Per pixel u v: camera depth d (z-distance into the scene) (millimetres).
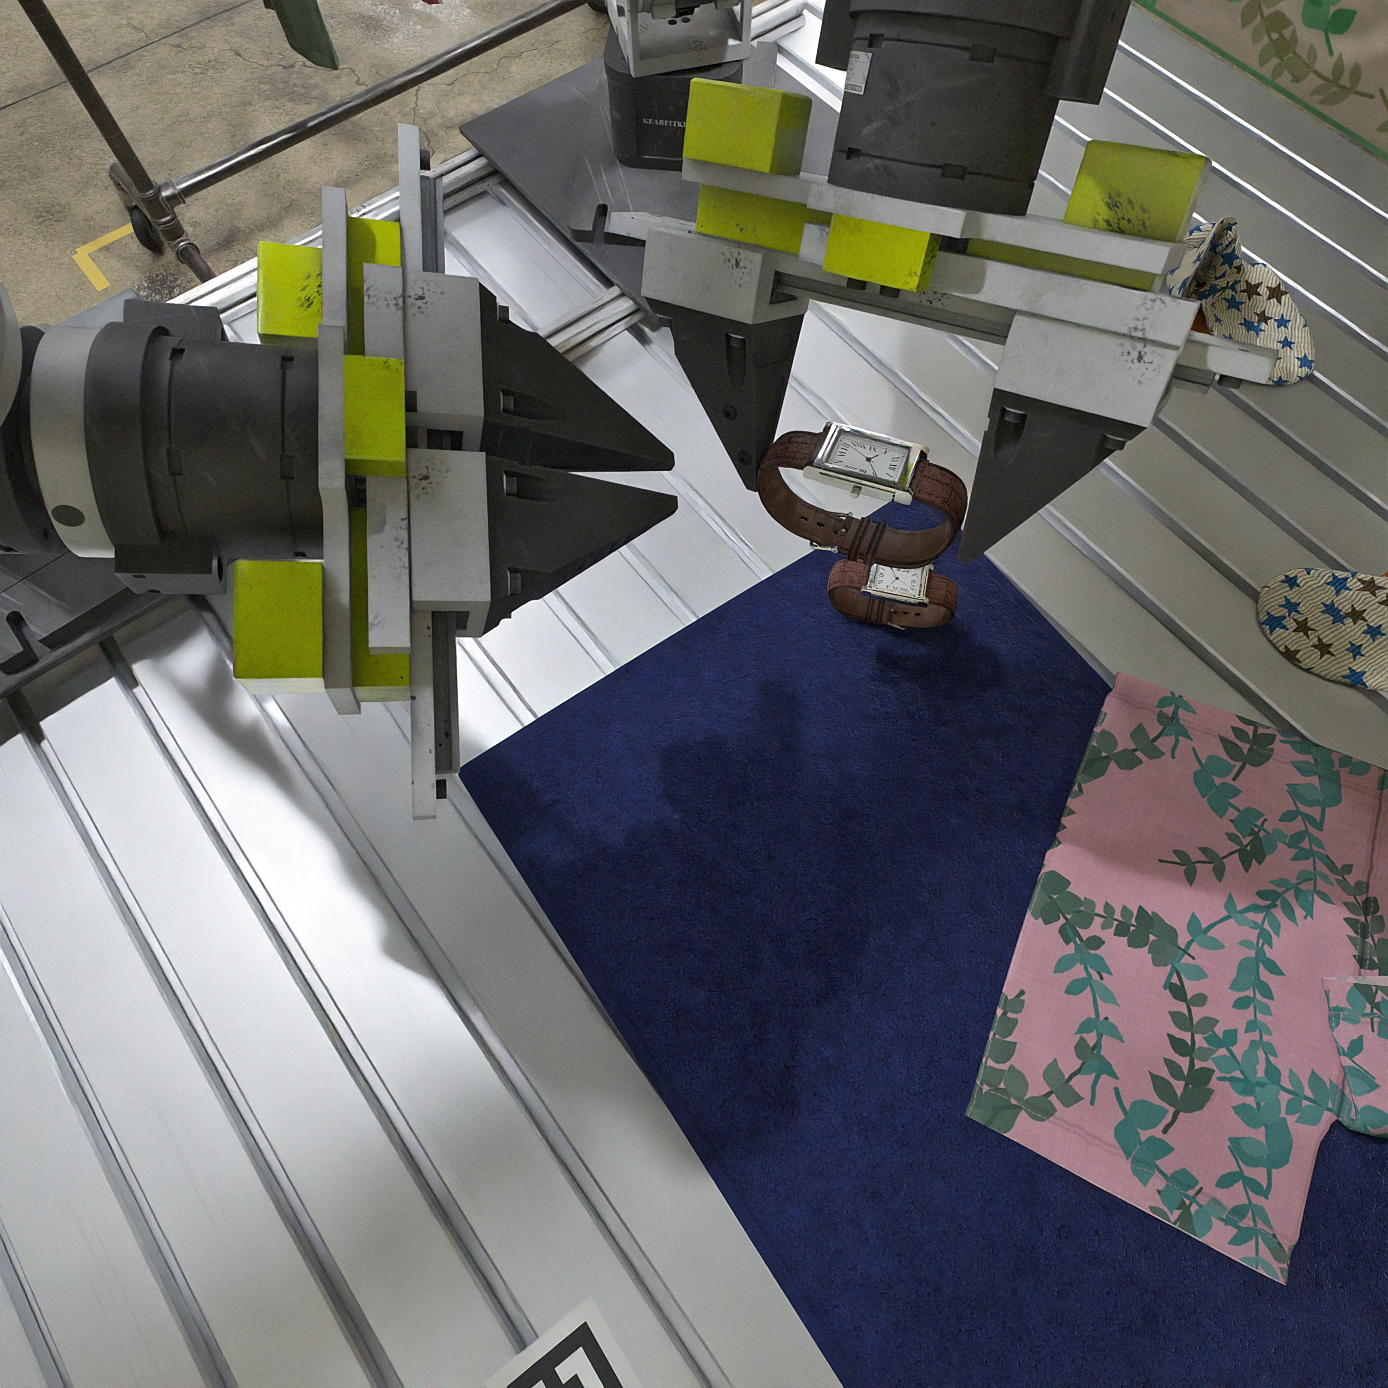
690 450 579
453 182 648
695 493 568
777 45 745
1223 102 713
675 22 574
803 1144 419
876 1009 442
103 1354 389
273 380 227
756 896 463
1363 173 681
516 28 1564
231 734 501
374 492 236
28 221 1677
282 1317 395
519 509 252
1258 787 488
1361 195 672
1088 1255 402
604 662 533
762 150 256
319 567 226
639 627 528
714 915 460
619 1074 434
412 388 245
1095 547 552
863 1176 414
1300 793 488
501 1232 408
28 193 1706
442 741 245
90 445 212
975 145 229
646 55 558
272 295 263
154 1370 387
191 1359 389
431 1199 416
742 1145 418
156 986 449
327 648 226
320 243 621
